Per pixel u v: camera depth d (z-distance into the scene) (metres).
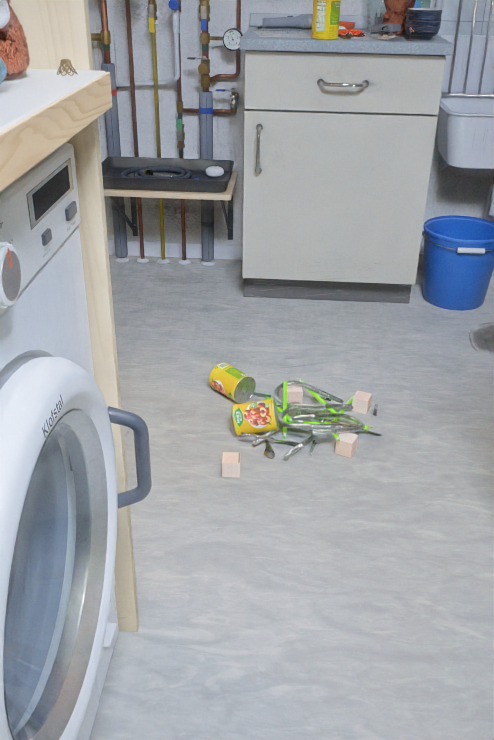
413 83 2.087
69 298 0.859
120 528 1.139
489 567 1.403
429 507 1.554
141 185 2.330
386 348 2.193
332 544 1.450
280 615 1.290
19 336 0.704
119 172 2.520
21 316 0.707
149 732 1.091
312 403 1.912
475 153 2.264
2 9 0.628
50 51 0.805
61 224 0.804
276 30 2.270
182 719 1.110
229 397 1.904
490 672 1.194
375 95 2.109
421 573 1.386
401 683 1.173
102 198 0.891
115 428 1.047
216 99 2.542
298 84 2.107
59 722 0.778
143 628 1.260
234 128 2.586
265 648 1.228
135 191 2.329
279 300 2.489
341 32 2.116
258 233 2.332
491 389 1.992
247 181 2.253
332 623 1.277
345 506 1.552
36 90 0.681
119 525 1.136
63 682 0.824
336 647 1.232
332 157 2.202
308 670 1.191
